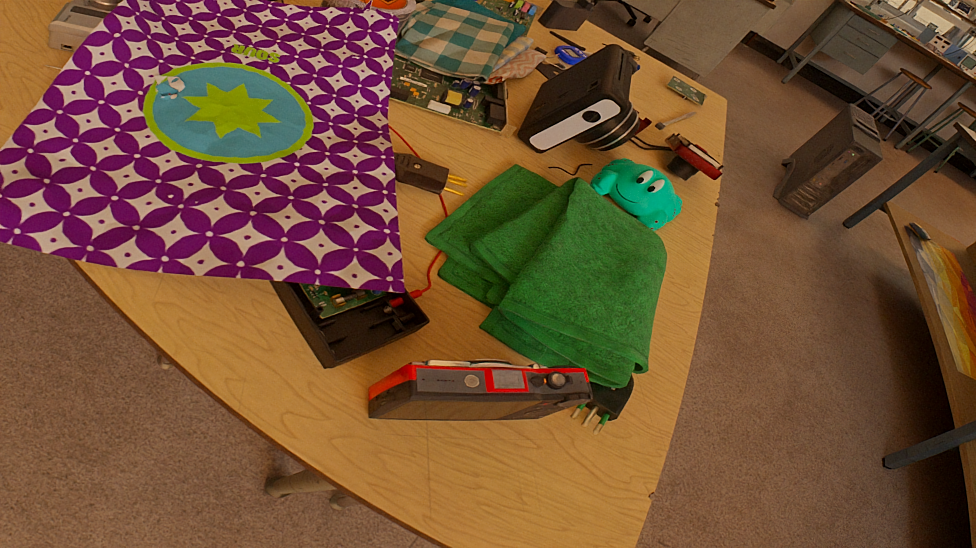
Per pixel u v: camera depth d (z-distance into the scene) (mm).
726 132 2478
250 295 269
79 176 287
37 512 348
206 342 230
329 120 443
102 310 694
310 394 225
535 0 1000
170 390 620
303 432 202
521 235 385
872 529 616
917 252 1560
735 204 1855
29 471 399
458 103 542
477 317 317
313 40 532
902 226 1728
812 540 592
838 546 574
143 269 247
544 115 523
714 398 958
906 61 3883
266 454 581
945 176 3395
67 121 320
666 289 405
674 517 636
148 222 277
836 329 1321
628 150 612
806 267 1607
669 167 588
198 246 270
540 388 226
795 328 1277
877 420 970
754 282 1436
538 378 229
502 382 219
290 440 195
